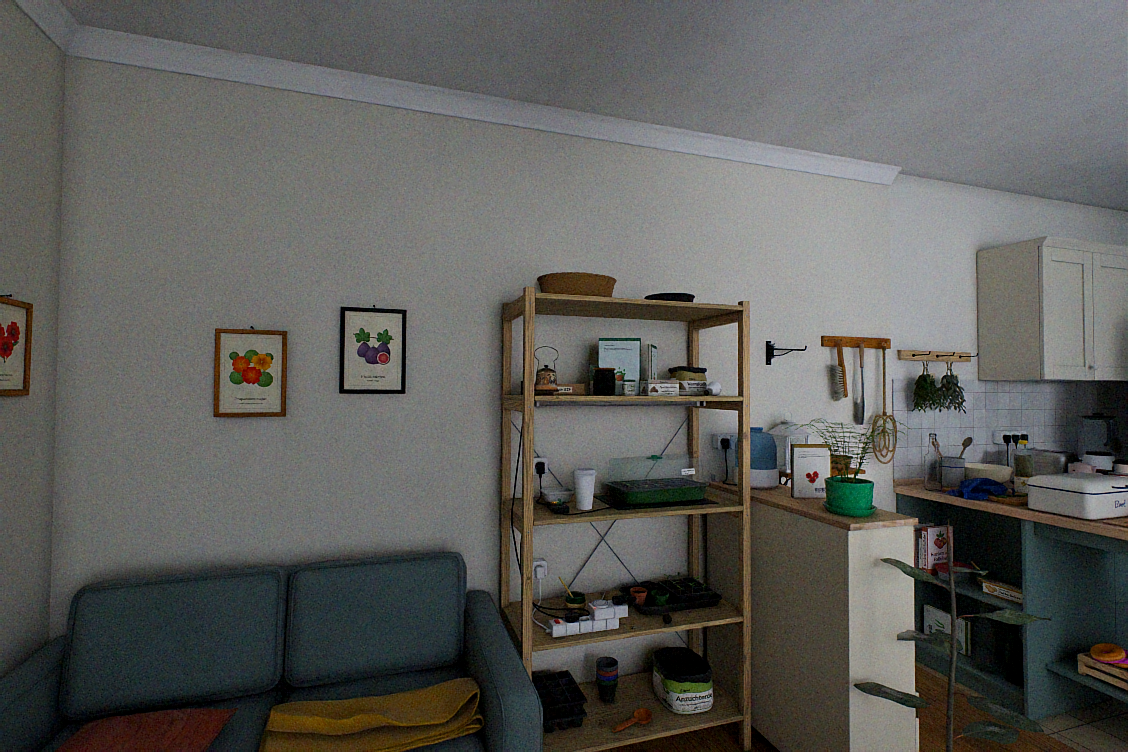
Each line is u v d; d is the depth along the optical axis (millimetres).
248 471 1951
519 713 1372
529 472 1838
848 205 2824
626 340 2169
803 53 1895
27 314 1609
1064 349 2837
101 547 1813
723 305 2088
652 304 1995
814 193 2758
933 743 2134
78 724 1539
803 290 2724
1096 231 3438
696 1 1644
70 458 1792
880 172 2845
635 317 2354
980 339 3075
